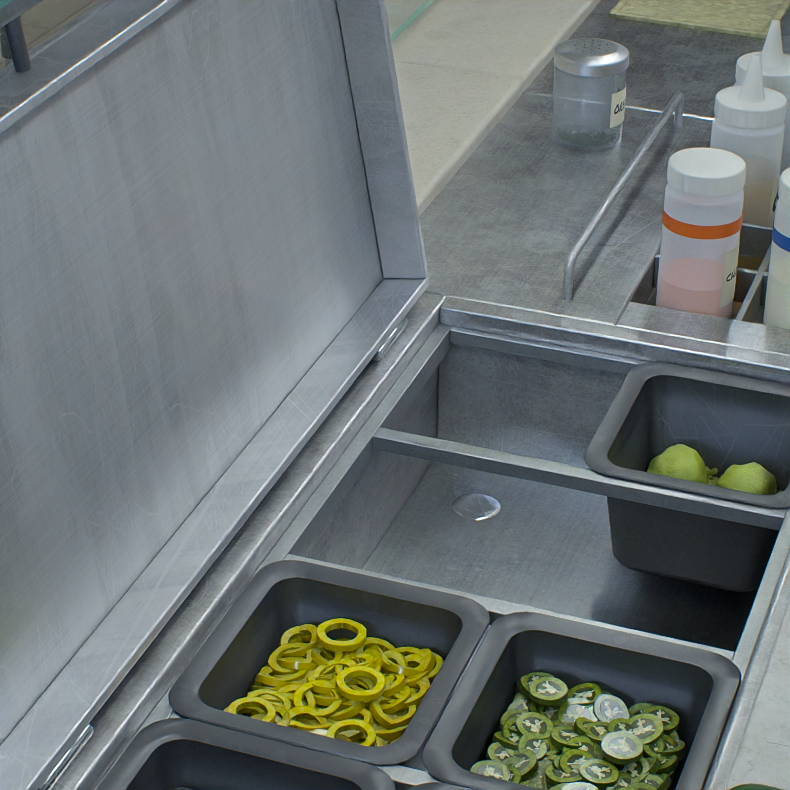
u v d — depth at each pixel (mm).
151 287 1316
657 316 1651
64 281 1217
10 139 1159
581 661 1311
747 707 1221
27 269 1180
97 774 1176
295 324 1522
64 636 1229
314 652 1329
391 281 1669
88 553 1252
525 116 2011
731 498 1443
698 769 1191
